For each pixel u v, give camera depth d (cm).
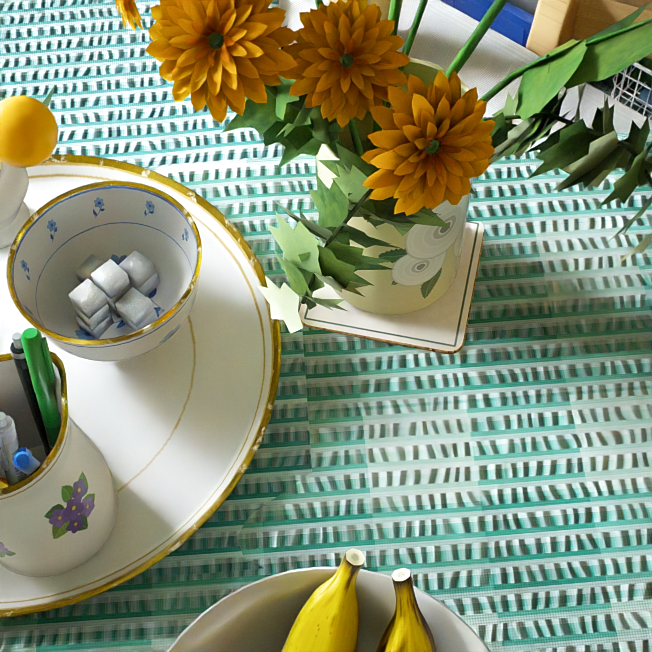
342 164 57.4
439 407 66.2
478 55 81.6
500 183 74.7
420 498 63.1
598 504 62.7
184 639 52.4
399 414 66.0
